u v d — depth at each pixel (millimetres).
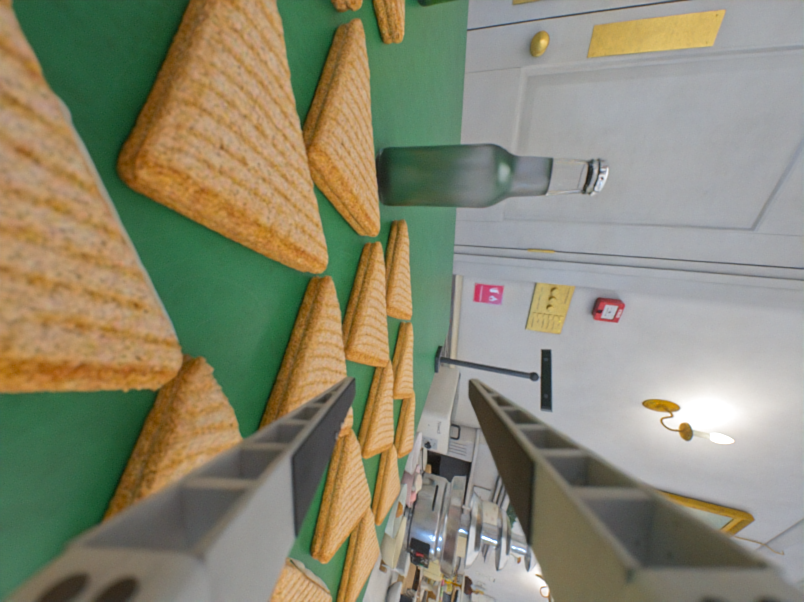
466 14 600
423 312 560
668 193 889
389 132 283
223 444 113
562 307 1176
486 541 1068
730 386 1123
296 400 160
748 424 1179
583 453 66
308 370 167
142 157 79
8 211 55
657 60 756
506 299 1244
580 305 1153
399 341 398
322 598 225
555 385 1393
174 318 107
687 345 1097
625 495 51
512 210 1065
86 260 68
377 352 277
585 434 1491
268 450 68
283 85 120
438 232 605
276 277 158
